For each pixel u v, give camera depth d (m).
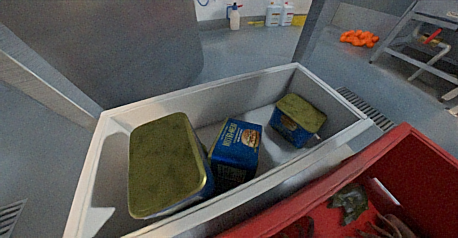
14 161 0.464
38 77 0.155
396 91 0.836
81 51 0.278
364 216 0.229
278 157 0.313
